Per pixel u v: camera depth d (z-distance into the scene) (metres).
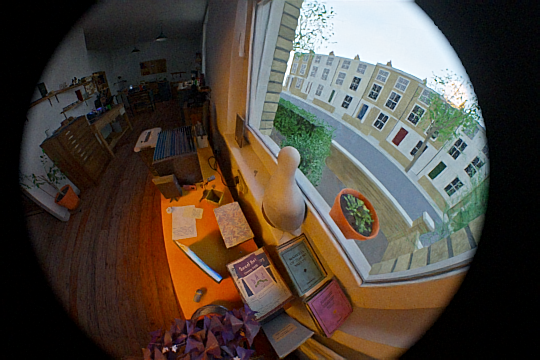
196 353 0.110
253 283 0.370
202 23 1.805
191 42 3.167
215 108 1.353
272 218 0.410
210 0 0.835
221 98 0.974
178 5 0.846
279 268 0.557
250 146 0.911
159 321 0.437
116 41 1.273
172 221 0.596
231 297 0.394
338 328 0.186
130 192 1.208
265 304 0.315
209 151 1.087
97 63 1.355
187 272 0.435
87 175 0.898
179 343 0.126
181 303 0.326
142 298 0.522
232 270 0.398
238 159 0.784
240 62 0.617
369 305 0.190
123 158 1.583
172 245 0.507
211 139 2.043
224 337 0.157
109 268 0.558
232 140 0.936
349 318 0.202
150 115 2.975
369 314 0.162
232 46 0.521
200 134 0.997
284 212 0.382
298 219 0.388
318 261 0.391
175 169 0.646
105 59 1.624
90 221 0.748
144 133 0.976
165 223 0.577
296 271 0.360
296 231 0.405
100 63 1.480
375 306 0.169
